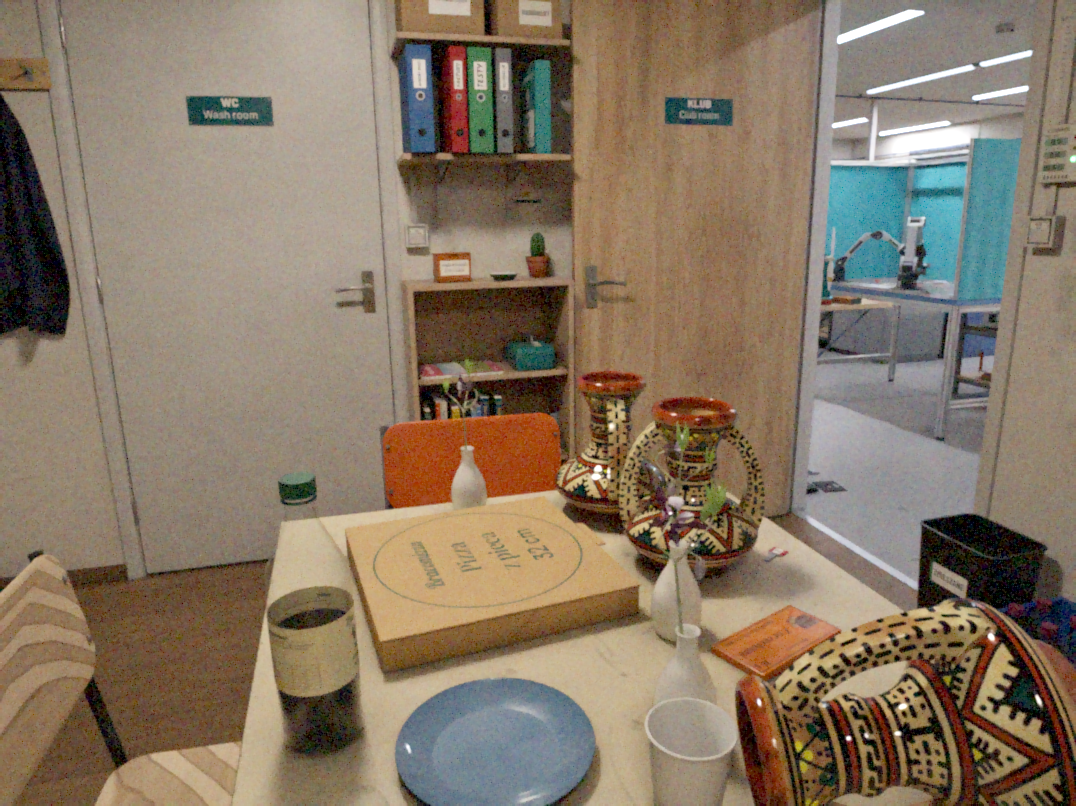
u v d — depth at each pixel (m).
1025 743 0.456
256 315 2.495
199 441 2.539
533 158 2.359
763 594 0.958
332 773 0.653
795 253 2.761
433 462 1.591
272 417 2.589
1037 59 1.770
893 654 0.510
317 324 2.558
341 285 2.550
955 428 4.245
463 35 2.215
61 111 2.187
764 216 2.696
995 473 2.013
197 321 2.448
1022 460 1.927
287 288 2.503
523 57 2.463
